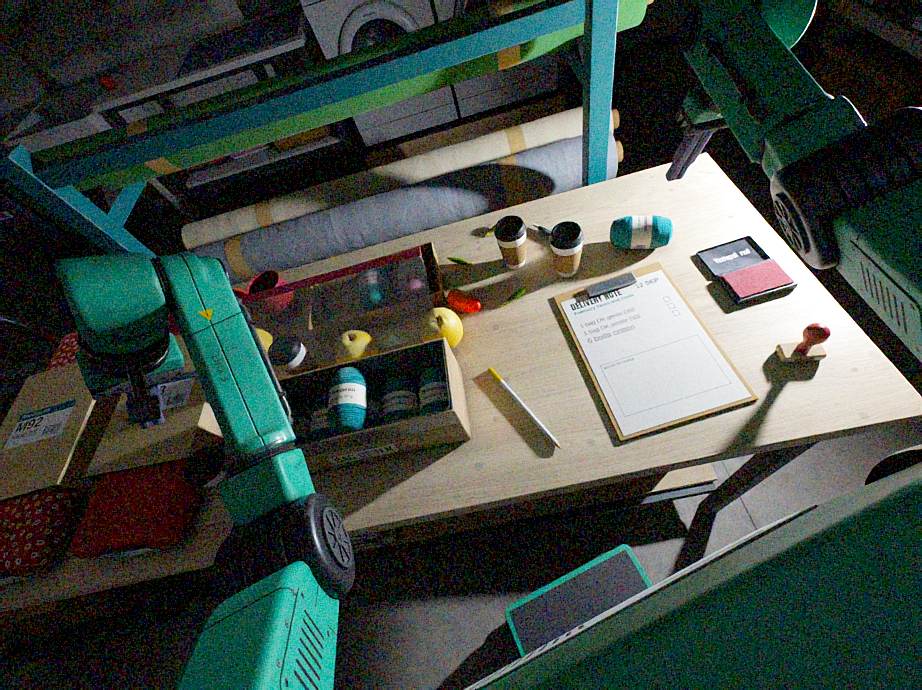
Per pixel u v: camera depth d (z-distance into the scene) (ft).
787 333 2.237
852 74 5.643
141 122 3.050
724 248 2.623
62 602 4.074
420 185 3.822
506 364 2.531
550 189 3.780
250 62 6.860
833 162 0.956
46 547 2.401
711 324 2.366
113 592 3.257
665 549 4.309
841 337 2.161
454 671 4.162
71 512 2.562
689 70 8.894
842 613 0.300
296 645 0.815
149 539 2.225
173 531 2.259
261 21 7.683
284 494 1.156
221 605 0.924
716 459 2.035
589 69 2.685
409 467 2.313
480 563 4.634
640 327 2.443
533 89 7.826
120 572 2.367
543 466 2.149
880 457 4.330
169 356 1.470
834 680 0.283
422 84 2.956
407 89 2.970
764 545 0.454
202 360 1.216
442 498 2.178
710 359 2.240
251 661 0.732
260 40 7.094
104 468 2.489
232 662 0.748
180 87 7.150
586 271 2.782
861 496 0.435
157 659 4.876
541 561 4.508
